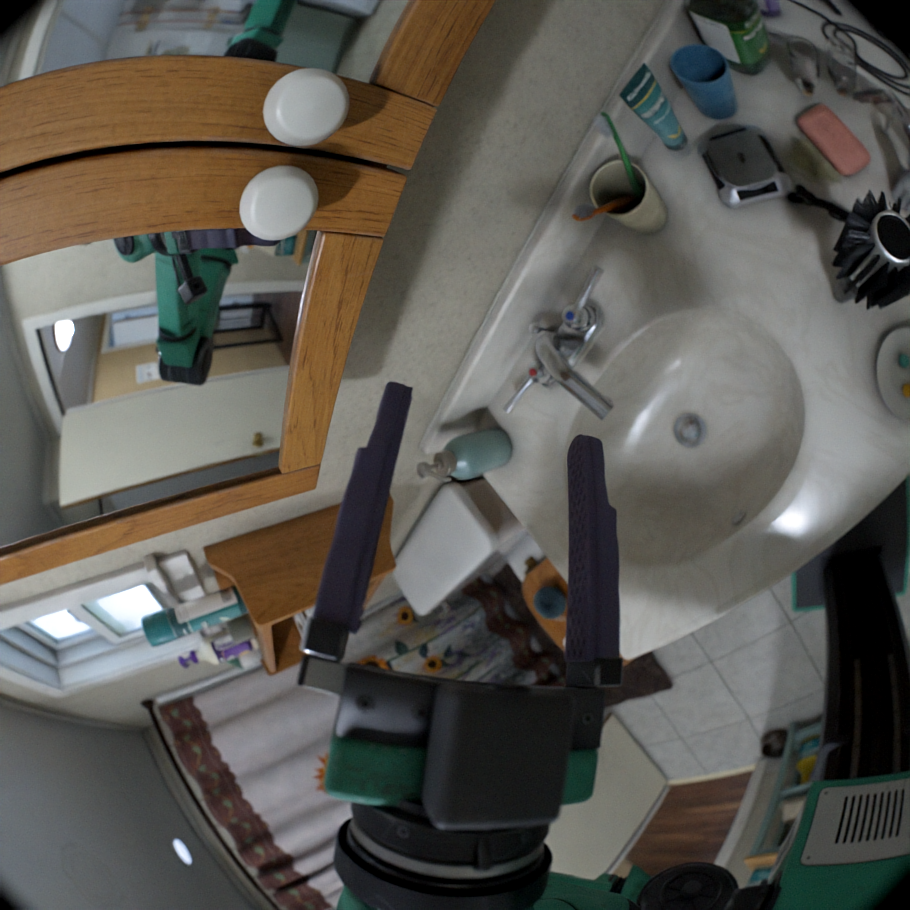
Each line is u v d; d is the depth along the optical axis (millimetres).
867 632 334
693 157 292
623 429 617
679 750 1255
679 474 567
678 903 97
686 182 316
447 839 59
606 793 1209
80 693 599
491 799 60
